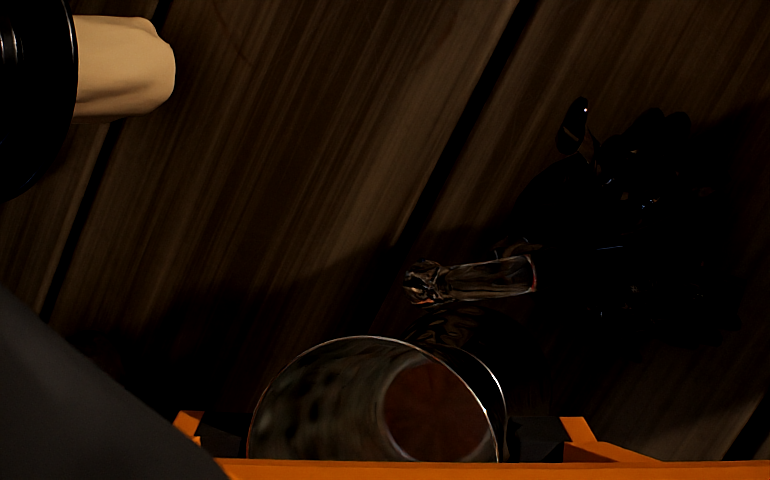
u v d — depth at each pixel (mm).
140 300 354
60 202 363
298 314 328
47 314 381
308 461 156
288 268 327
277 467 152
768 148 262
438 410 238
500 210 295
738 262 269
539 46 284
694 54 267
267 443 195
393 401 241
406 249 322
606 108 279
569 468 154
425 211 317
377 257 313
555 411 296
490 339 249
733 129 265
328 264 321
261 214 329
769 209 264
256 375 337
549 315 293
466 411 237
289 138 321
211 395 346
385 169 309
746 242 267
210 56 329
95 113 302
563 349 292
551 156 287
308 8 312
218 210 335
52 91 252
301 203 322
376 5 303
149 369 356
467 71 294
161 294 349
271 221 327
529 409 250
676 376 280
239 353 339
